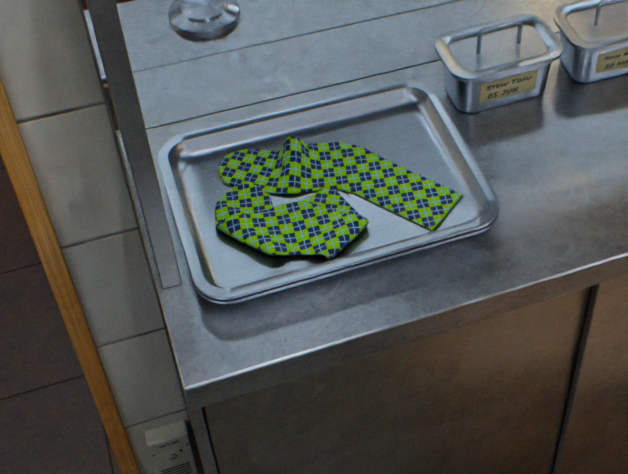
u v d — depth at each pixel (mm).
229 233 1152
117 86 917
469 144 1283
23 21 1128
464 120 1312
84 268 1415
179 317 1095
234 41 1406
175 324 1089
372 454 1322
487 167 1257
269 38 1413
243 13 1448
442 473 1429
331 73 1367
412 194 1207
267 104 1323
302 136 1272
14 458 2139
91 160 1293
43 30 1144
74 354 2313
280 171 1220
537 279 1142
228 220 1152
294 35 1418
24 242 2528
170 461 1755
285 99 1330
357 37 1419
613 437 1518
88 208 1344
